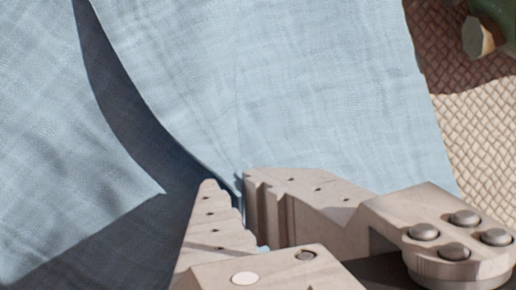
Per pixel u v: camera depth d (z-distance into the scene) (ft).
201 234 1.064
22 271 1.173
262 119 1.283
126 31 1.231
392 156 1.330
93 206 1.194
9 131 1.220
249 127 1.272
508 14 1.308
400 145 1.337
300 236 1.120
